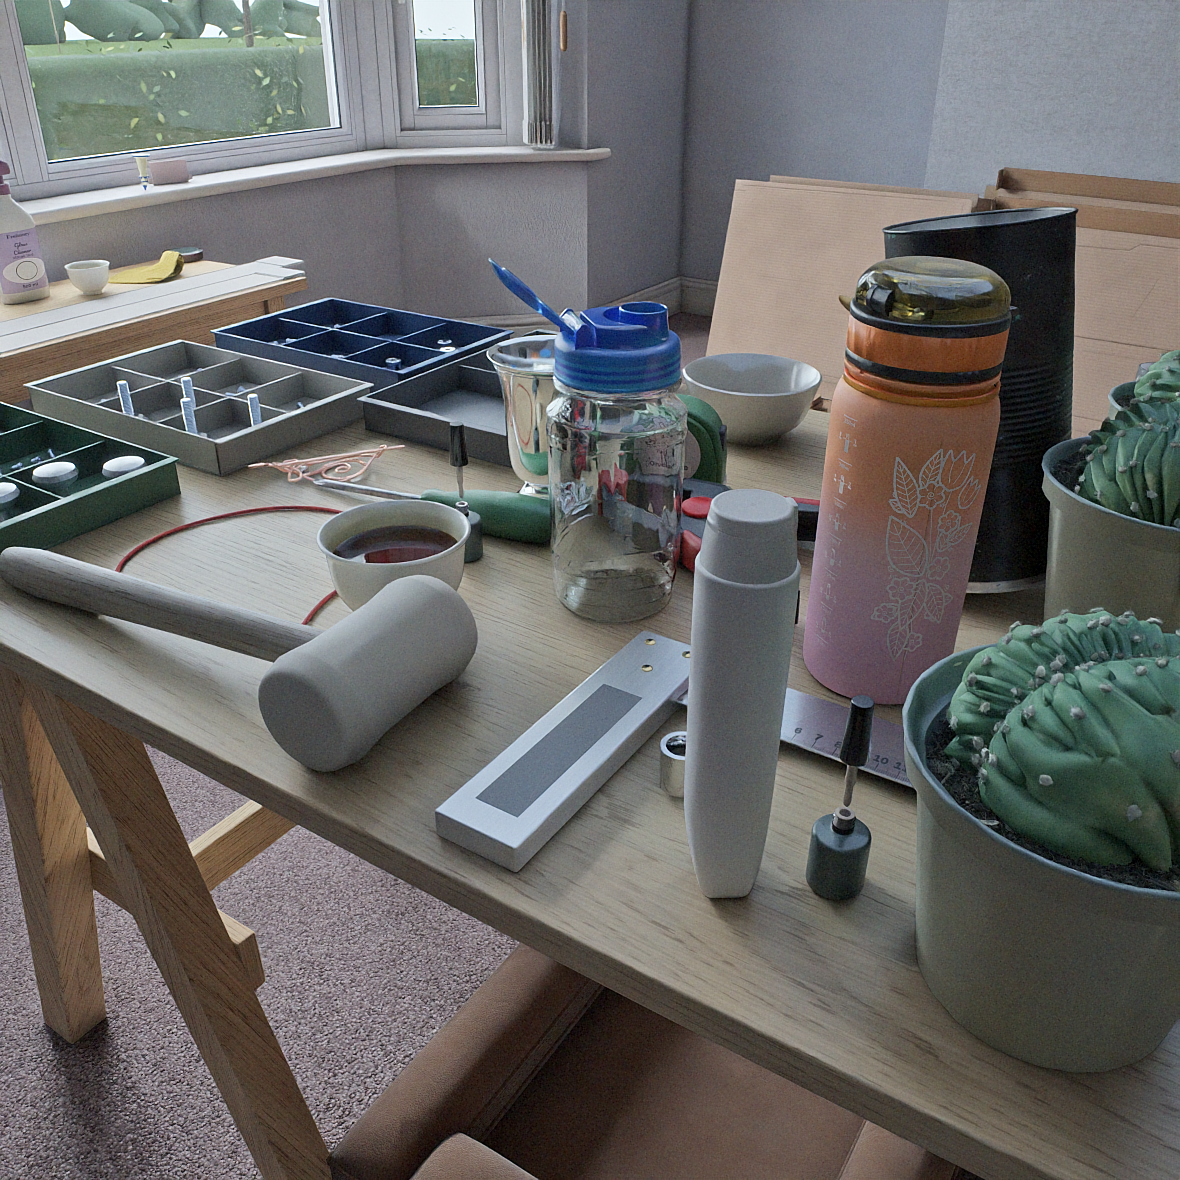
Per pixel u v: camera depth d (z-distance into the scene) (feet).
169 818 2.568
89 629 1.875
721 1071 3.329
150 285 6.752
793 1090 3.265
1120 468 1.598
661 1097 3.239
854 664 1.663
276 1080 2.828
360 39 9.255
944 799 0.995
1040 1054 1.090
